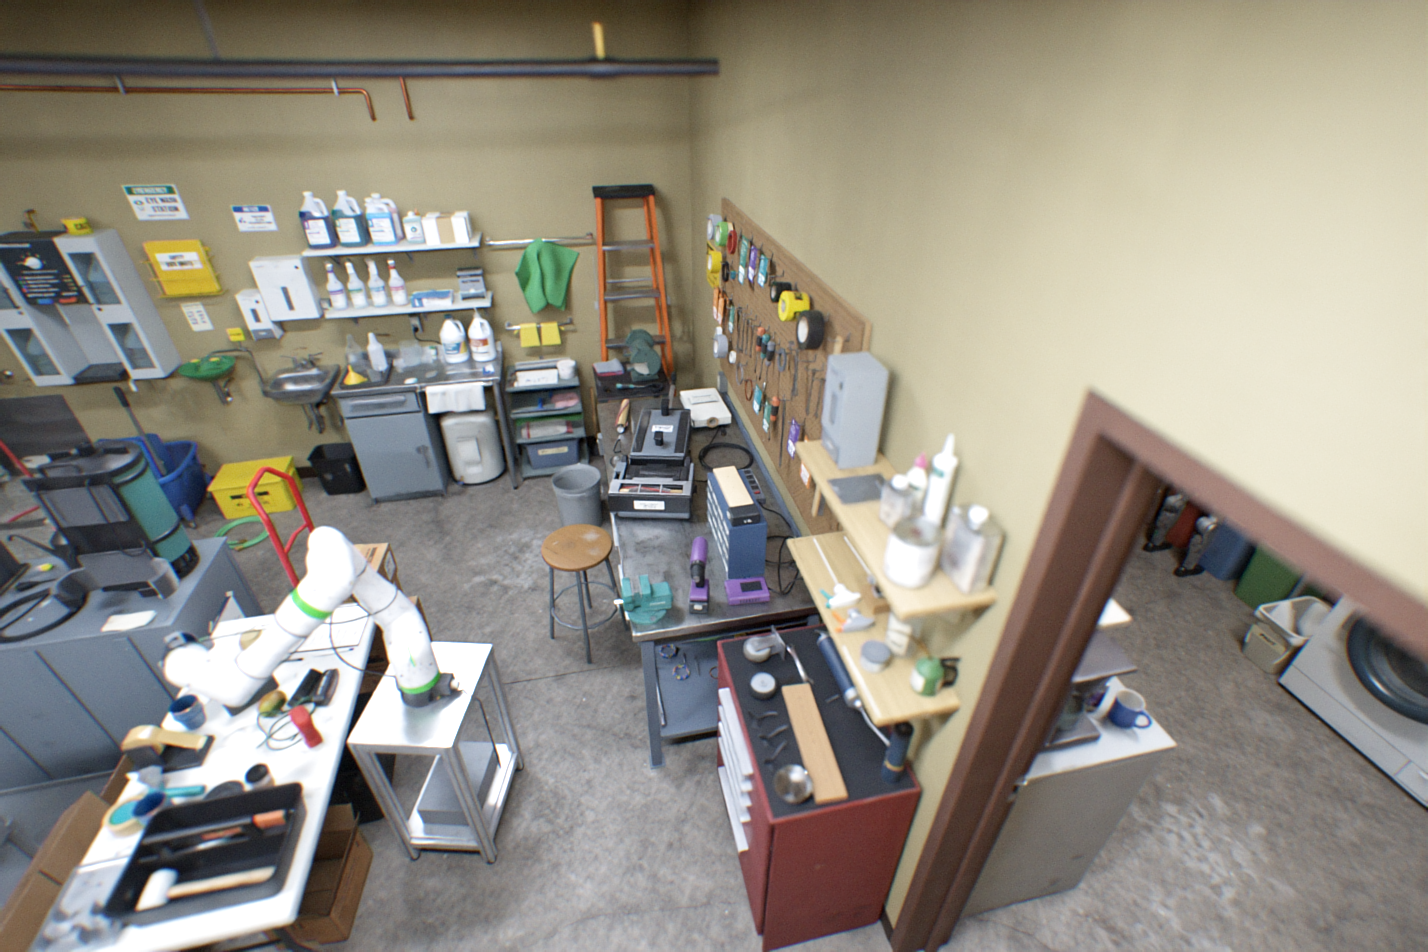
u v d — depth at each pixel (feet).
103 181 11.758
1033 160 3.825
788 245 8.262
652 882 8.167
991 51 4.069
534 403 15.060
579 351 15.418
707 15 10.824
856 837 6.431
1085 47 3.362
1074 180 3.538
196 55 11.097
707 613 8.081
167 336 13.292
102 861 6.021
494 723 10.075
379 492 14.560
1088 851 7.536
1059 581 4.265
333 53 11.451
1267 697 10.496
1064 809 6.751
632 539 9.261
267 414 14.630
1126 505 3.915
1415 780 9.011
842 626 6.034
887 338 5.932
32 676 7.852
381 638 9.767
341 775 8.007
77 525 7.535
